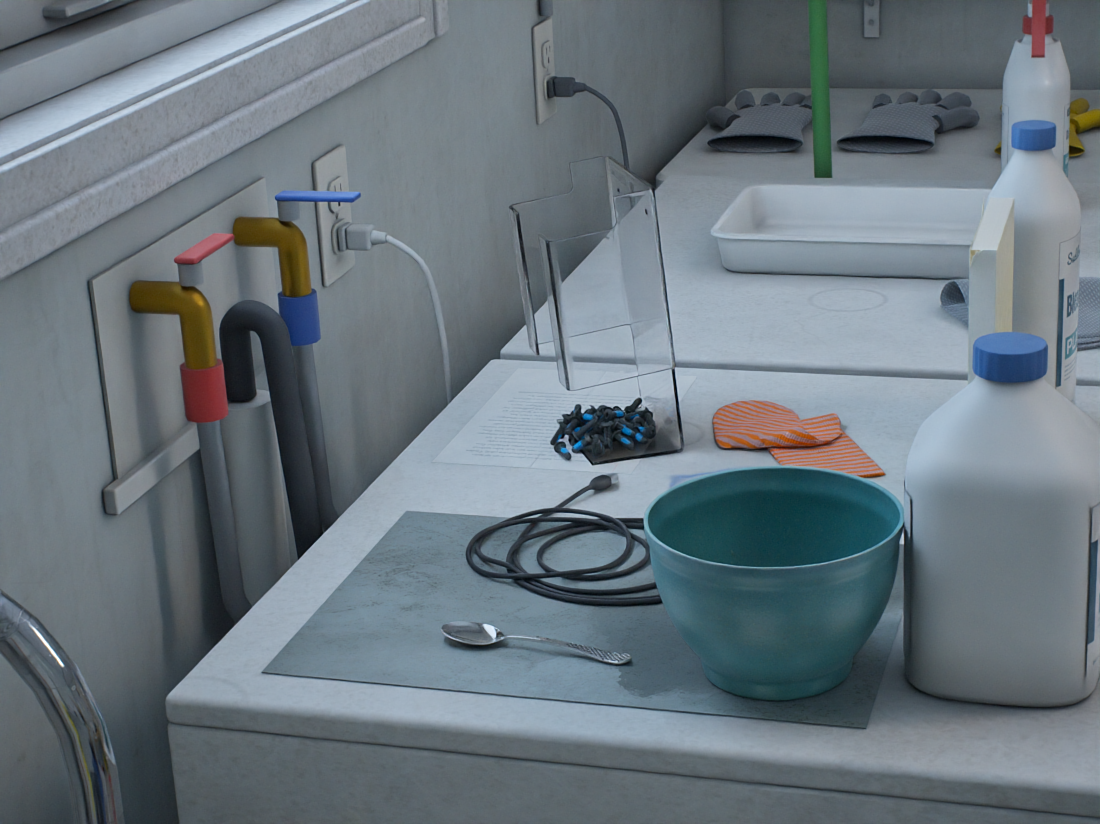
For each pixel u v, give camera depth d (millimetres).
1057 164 1647
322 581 1525
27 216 1392
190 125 1611
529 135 2467
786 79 3441
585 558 1535
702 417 1801
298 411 1637
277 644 1432
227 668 1402
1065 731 1263
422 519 1620
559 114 2579
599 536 1571
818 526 1394
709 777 1273
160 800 1642
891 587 1305
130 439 1558
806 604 1259
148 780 1621
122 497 1534
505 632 1428
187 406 1560
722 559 1399
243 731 1362
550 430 1791
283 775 1363
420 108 2117
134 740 1596
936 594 1283
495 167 2353
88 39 1600
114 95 1551
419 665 1388
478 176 2299
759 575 1250
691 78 3240
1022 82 2291
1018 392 1264
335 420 1944
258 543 1680
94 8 1687
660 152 3075
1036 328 1652
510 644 1410
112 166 1498
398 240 2076
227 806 1384
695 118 3279
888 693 1320
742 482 1396
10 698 1422
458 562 1541
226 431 1651
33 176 1396
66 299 1467
